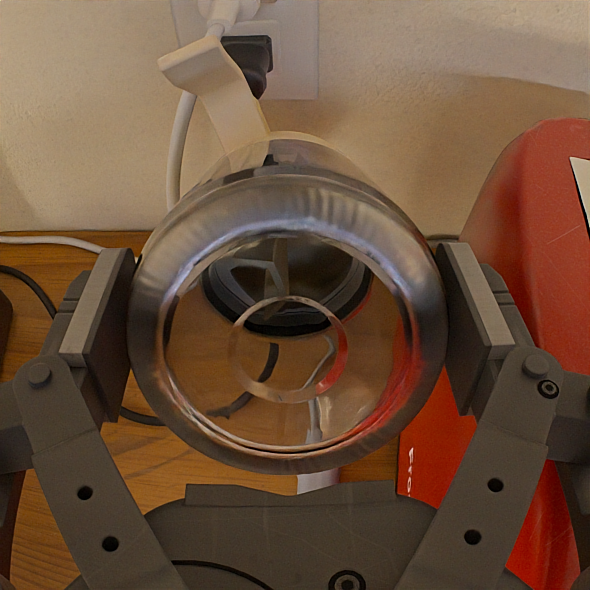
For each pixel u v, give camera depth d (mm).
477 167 310
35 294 354
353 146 304
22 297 353
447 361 117
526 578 95
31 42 236
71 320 98
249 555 63
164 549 63
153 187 344
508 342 94
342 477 286
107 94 274
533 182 149
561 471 94
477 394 101
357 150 307
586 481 88
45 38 235
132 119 291
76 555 55
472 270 112
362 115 283
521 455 68
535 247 136
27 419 78
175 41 244
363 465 289
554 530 96
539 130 162
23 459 88
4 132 296
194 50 121
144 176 335
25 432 84
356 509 69
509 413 80
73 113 286
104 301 103
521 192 148
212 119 177
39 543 259
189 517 67
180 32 233
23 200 359
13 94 268
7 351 330
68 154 317
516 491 63
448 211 349
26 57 245
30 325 341
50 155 317
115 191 349
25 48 239
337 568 62
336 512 68
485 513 61
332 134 297
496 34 226
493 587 52
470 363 101
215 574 61
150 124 295
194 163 323
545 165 152
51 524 267
